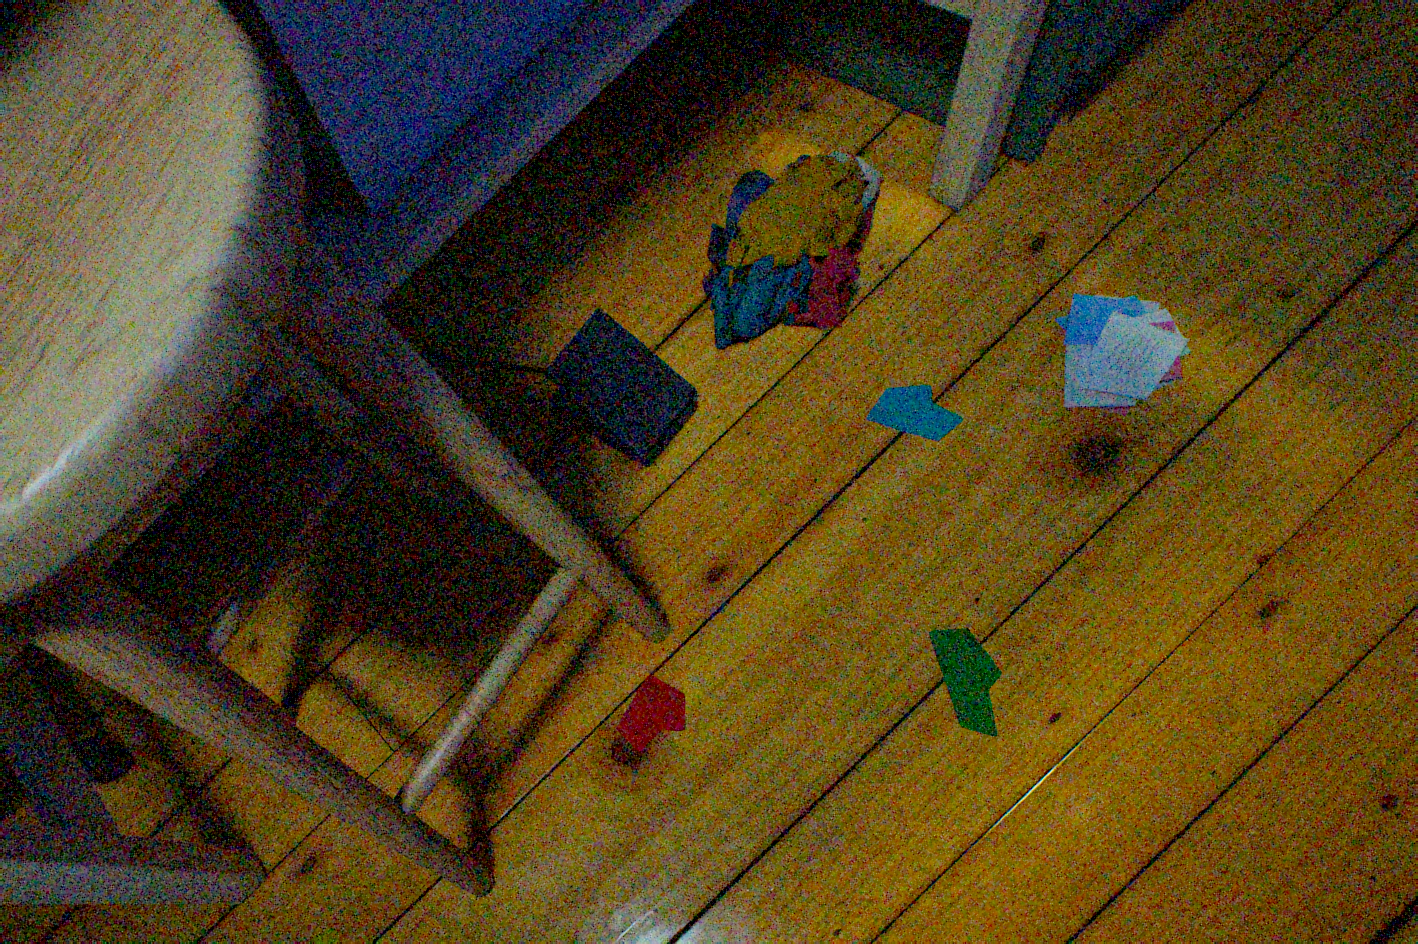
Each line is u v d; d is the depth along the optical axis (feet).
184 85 0.680
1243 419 1.765
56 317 0.641
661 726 1.929
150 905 2.198
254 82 0.665
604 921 1.838
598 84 1.792
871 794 1.755
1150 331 1.866
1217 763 1.589
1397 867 1.462
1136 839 1.590
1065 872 1.608
